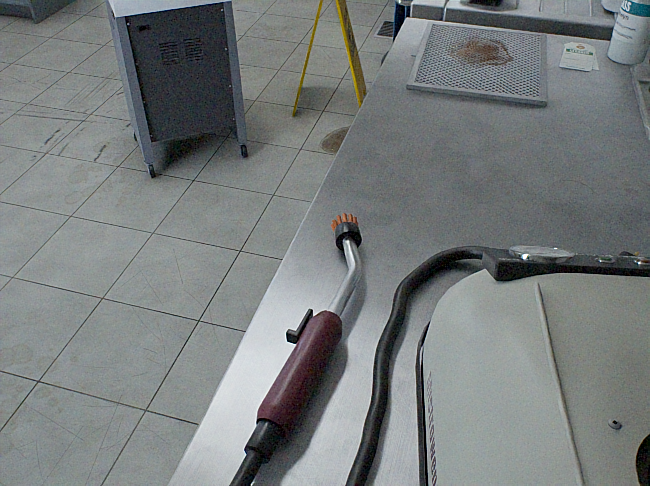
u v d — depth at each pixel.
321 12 3.764
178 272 2.092
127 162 2.571
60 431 1.645
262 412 0.607
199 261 2.133
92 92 3.010
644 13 1.178
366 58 3.302
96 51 3.346
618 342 0.408
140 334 1.892
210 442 0.621
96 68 3.198
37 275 2.078
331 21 3.664
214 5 2.193
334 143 2.686
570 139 1.042
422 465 0.461
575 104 1.129
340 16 2.565
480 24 1.441
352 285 0.748
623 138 1.045
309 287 0.782
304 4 3.856
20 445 1.614
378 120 1.084
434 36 1.326
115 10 2.070
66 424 1.660
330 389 0.669
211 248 2.182
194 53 2.270
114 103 2.933
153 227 2.265
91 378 1.771
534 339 0.415
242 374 0.683
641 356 0.398
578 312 0.433
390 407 0.653
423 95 1.151
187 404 1.709
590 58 1.266
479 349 0.430
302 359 0.648
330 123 2.810
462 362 0.436
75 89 3.032
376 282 0.789
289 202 2.379
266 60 3.278
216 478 0.593
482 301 0.463
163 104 2.343
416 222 0.878
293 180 2.485
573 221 0.882
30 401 1.713
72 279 2.065
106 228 2.259
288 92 3.022
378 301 0.765
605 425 0.360
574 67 1.235
